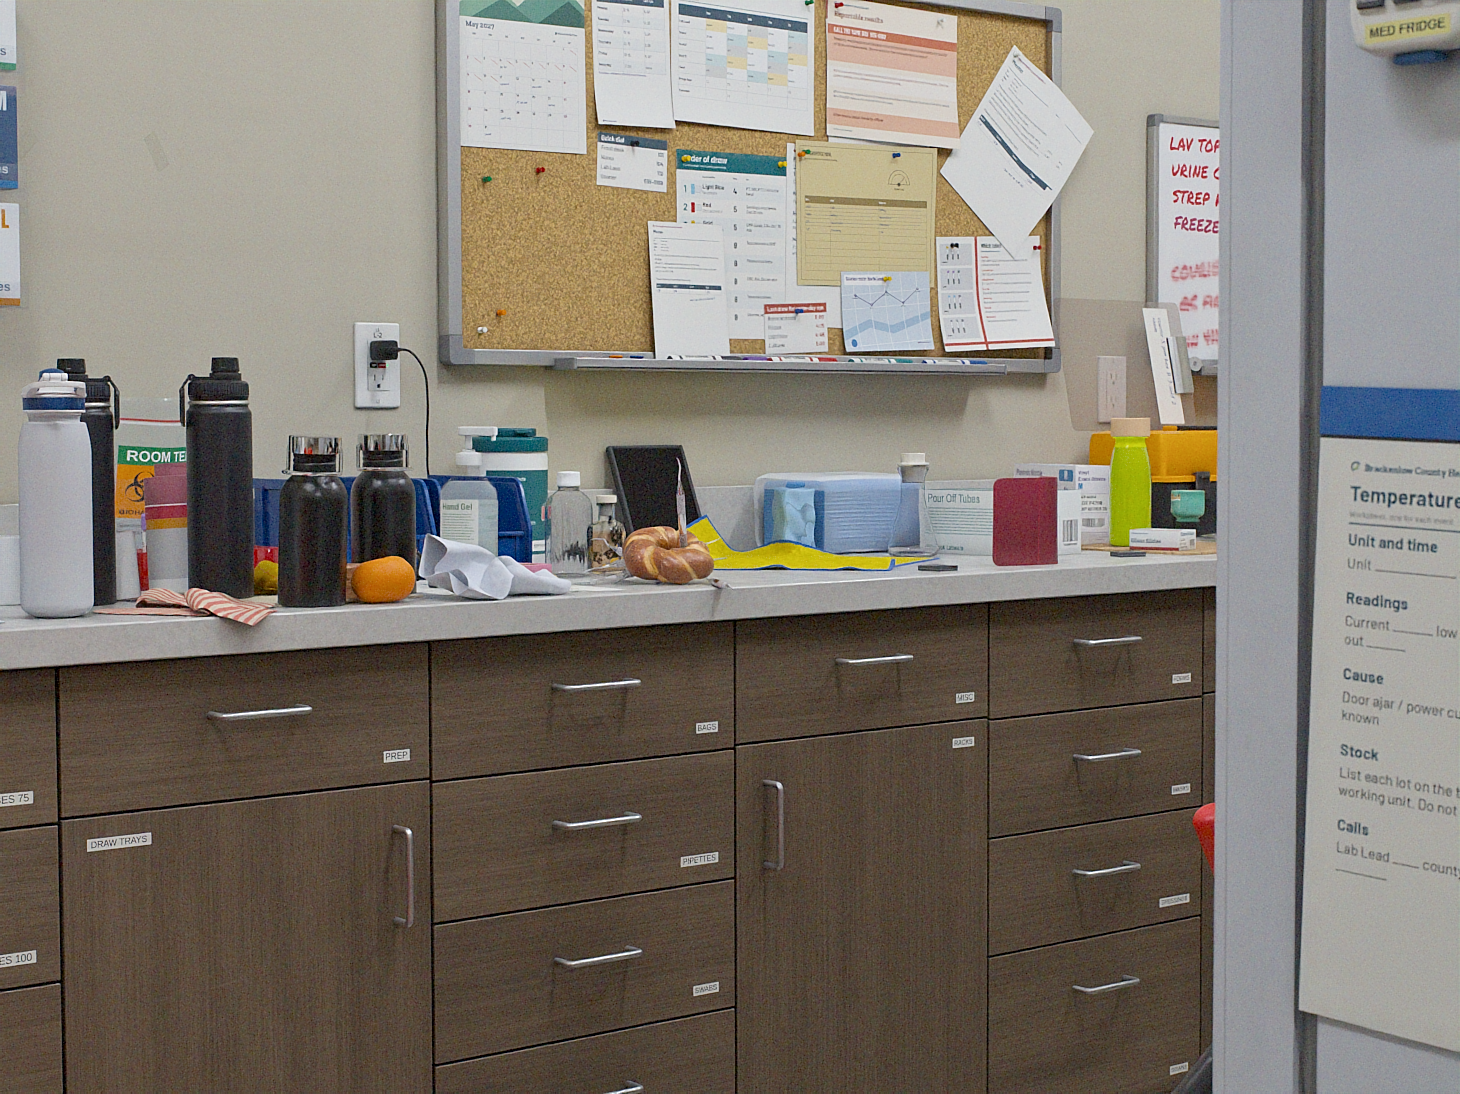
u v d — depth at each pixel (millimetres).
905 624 3184
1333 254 1122
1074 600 3382
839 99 3858
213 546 2741
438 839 2747
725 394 3756
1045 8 4122
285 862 2626
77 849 2477
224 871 2581
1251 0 1155
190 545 2756
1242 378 1167
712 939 3001
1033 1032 3364
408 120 3386
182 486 2802
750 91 3747
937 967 3243
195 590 2593
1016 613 3312
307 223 3294
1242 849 1177
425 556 2793
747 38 3739
